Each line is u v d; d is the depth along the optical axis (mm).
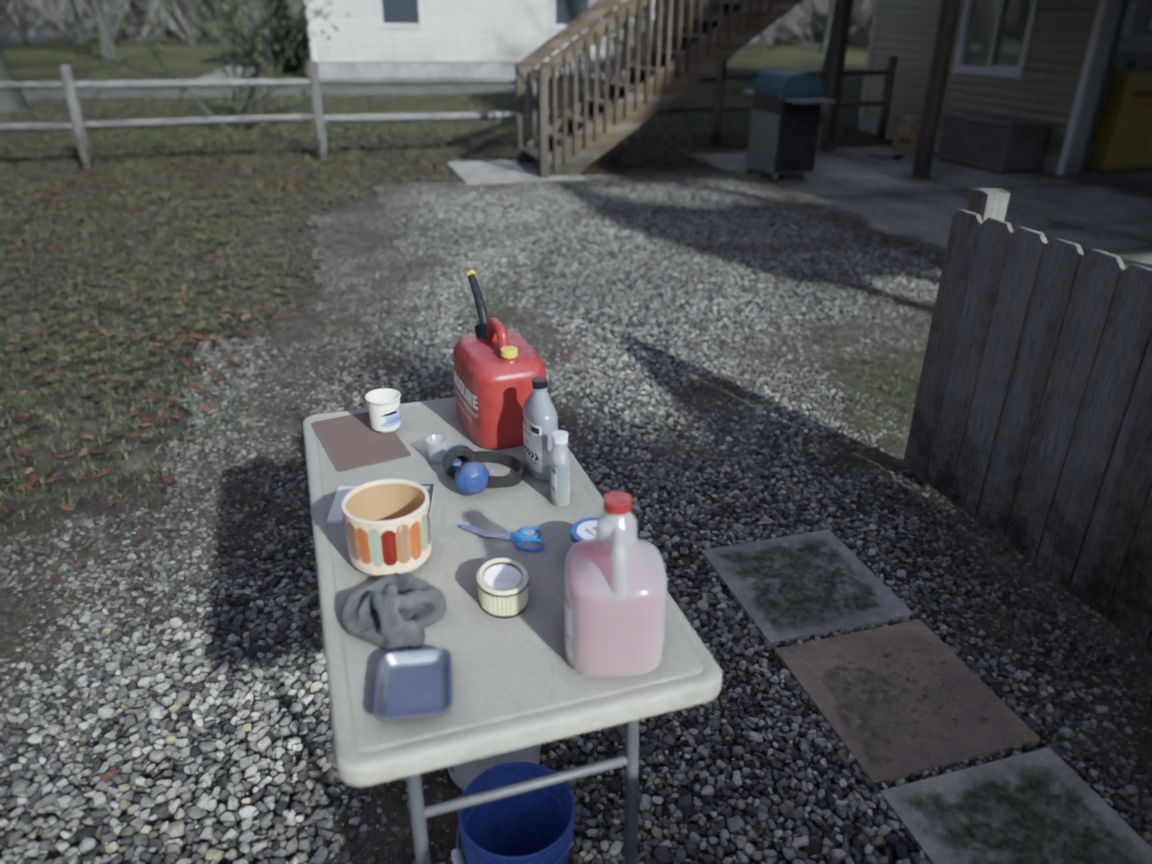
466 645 1422
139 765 2128
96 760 2141
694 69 9482
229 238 6979
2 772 2105
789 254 6601
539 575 1599
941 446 3187
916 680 2407
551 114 10232
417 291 5671
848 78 23376
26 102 15032
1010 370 2812
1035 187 9176
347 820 1990
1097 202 8479
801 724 2266
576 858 1896
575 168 9581
